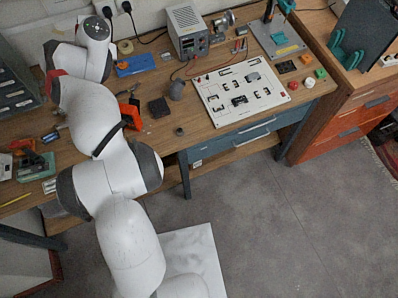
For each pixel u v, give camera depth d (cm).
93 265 178.9
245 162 210.2
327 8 143.3
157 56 134.9
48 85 65.7
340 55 129.5
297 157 194.2
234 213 194.1
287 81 129.6
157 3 131.4
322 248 185.2
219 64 133.3
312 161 211.3
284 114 139.7
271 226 190.7
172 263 102.2
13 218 148.5
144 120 119.9
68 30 124.7
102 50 77.6
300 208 196.2
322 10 142.6
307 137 173.0
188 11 126.6
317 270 179.5
